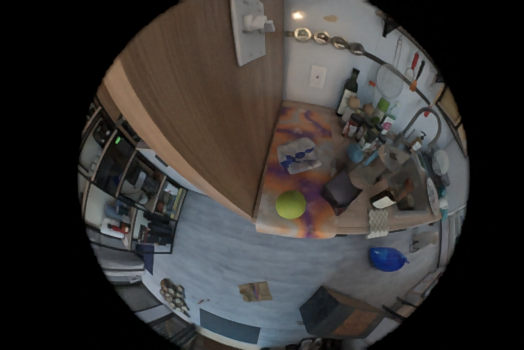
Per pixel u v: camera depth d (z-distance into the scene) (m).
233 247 1.022
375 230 0.248
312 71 0.379
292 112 0.494
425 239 0.505
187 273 0.810
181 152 0.062
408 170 0.430
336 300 0.459
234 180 0.161
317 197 0.315
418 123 0.307
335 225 0.273
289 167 0.344
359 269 0.817
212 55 0.053
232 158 0.144
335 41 0.201
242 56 0.084
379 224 0.257
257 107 0.199
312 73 0.388
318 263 0.926
